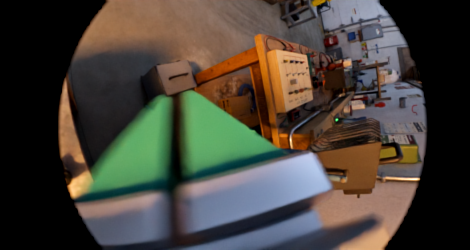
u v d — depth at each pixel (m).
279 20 2.772
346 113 1.281
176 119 0.057
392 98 1.919
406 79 3.855
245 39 2.049
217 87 1.409
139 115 1.135
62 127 0.247
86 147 0.881
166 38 1.285
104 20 0.926
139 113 1.135
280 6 2.839
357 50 4.733
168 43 1.299
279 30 2.749
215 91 1.391
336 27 4.873
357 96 1.681
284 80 0.791
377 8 3.881
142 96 1.151
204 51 1.574
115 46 1.003
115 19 0.984
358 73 4.712
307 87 1.025
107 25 0.948
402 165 0.573
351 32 4.630
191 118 0.052
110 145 0.989
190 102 0.058
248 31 2.100
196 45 1.505
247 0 2.107
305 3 3.030
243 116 1.430
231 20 1.865
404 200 0.403
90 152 0.897
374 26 4.105
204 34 1.575
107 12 0.931
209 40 1.621
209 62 1.618
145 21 1.150
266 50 0.774
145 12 1.145
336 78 1.419
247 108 1.471
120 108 1.040
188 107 0.056
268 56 0.769
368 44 4.474
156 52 1.226
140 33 1.128
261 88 0.927
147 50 1.173
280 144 0.849
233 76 1.559
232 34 1.873
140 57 1.136
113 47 0.994
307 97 1.018
